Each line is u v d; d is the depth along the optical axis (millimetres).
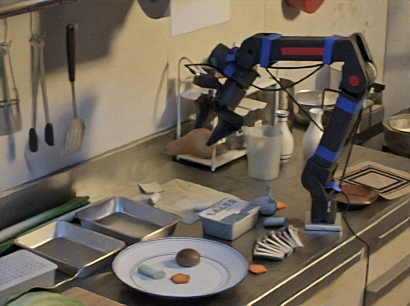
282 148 2843
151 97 2744
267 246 2296
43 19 2361
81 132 2439
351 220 2511
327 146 2397
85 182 2576
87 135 2570
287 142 2844
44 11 2358
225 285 2138
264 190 2675
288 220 2499
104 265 2229
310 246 2367
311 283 2292
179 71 2768
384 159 2916
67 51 2350
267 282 2194
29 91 2374
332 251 2340
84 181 2572
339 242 2382
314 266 2284
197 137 2425
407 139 3027
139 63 2674
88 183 2586
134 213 2492
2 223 2368
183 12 2371
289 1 3151
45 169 2472
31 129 2310
